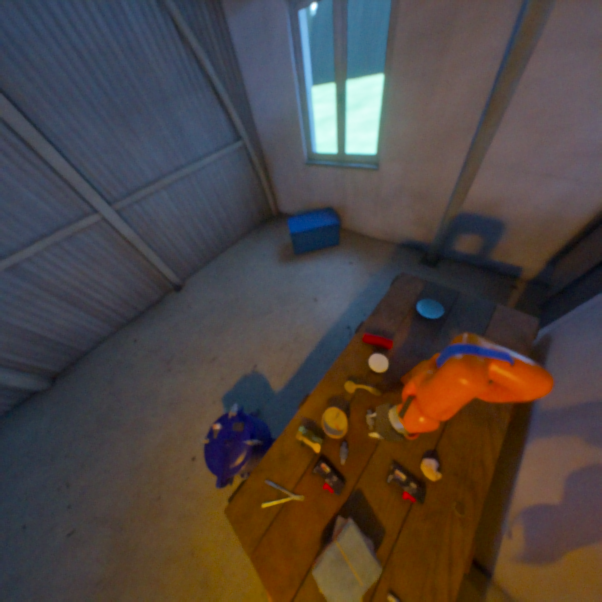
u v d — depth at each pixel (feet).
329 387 2.941
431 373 1.728
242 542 2.159
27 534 4.353
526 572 1.549
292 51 5.594
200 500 4.107
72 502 4.549
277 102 6.840
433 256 6.388
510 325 2.956
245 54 6.450
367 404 2.710
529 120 3.801
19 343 5.960
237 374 5.641
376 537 1.993
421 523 1.989
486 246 5.673
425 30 3.882
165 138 6.353
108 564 3.803
